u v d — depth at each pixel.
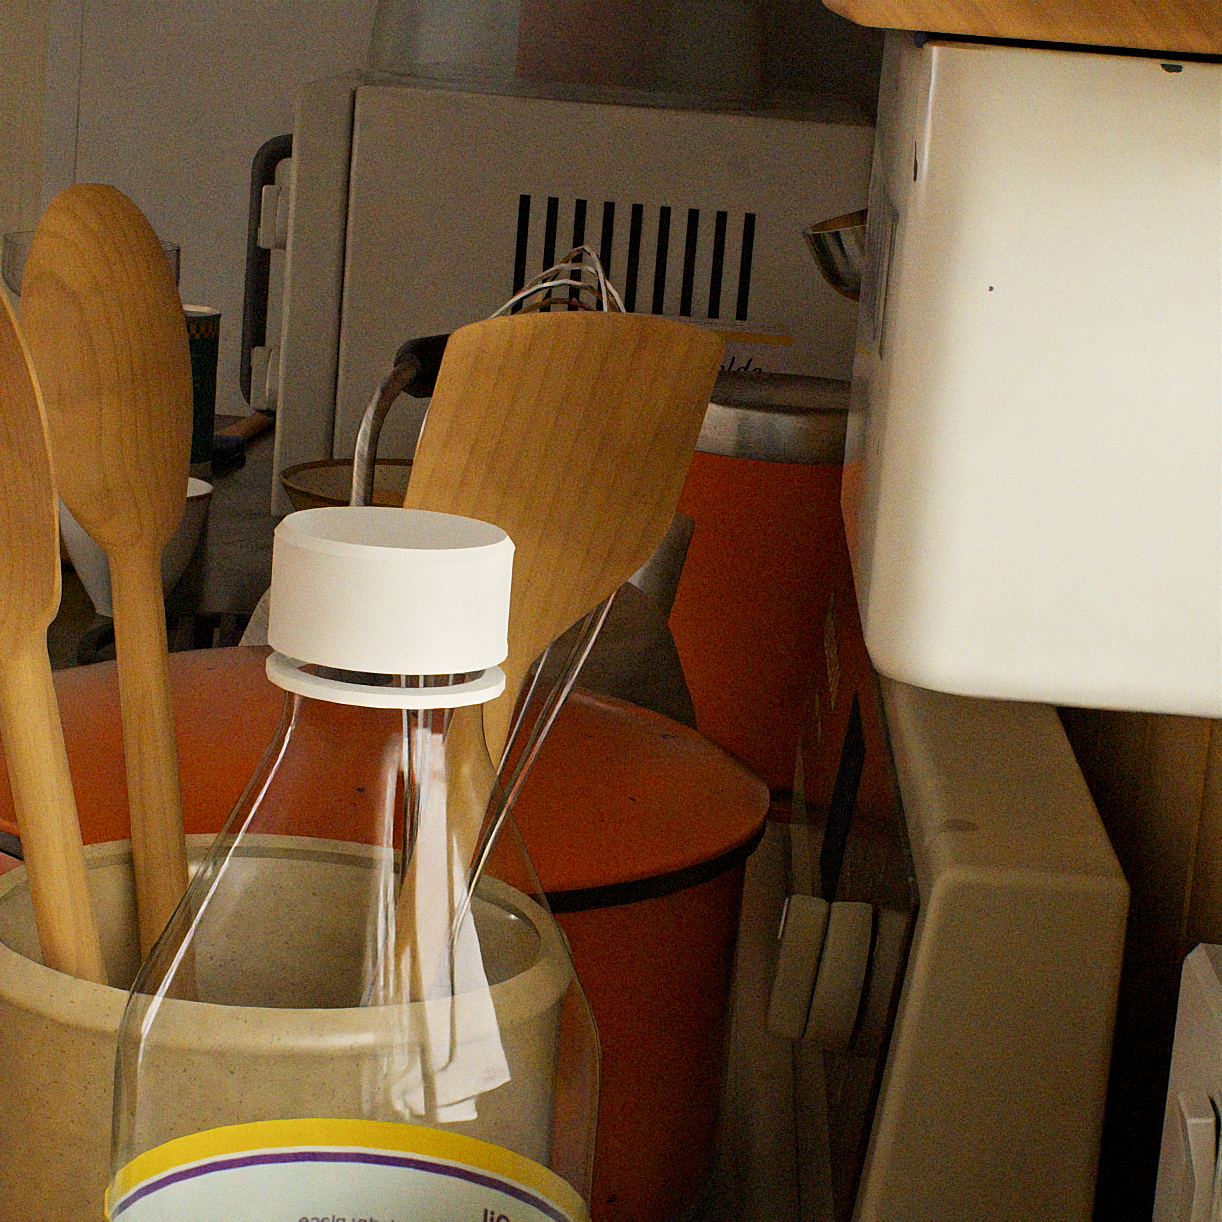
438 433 0.559
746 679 1.385
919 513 0.461
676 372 0.577
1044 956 0.751
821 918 0.851
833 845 1.031
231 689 0.890
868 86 2.275
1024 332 0.453
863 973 0.839
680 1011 0.863
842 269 1.156
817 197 1.801
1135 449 0.456
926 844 0.786
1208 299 0.451
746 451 1.366
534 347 0.558
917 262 0.458
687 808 0.865
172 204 2.315
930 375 0.458
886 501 0.467
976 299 0.453
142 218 0.716
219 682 0.897
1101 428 0.456
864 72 2.273
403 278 1.821
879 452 0.478
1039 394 0.455
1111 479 0.457
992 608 0.462
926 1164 0.763
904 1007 0.762
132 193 2.314
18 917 0.679
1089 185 0.449
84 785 0.833
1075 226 0.450
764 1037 1.075
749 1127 0.995
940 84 0.452
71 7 2.290
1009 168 0.449
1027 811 0.804
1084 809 0.810
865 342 0.553
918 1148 0.762
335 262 1.822
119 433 0.698
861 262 1.149
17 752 0.610
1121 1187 0.889
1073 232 0.450
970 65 0.448
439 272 1.819
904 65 0.503
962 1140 0.761
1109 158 0.448
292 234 1.820
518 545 0.580
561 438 0.571
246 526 1.914
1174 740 0.862
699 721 1.395
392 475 1.821
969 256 0.452
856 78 2.274
